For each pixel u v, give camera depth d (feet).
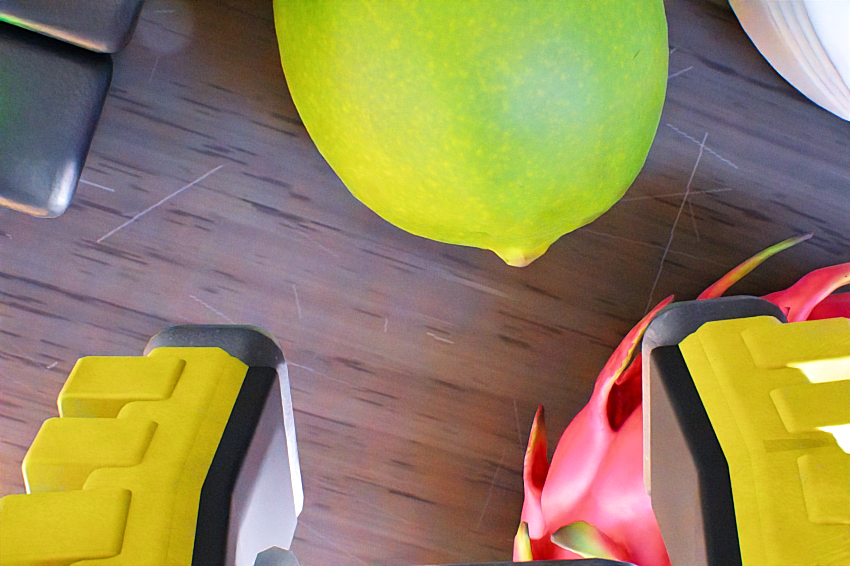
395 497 1.091
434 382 1.078
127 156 1.011
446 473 1.094
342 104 0.861
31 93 0.861
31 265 1.014
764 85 1.076
